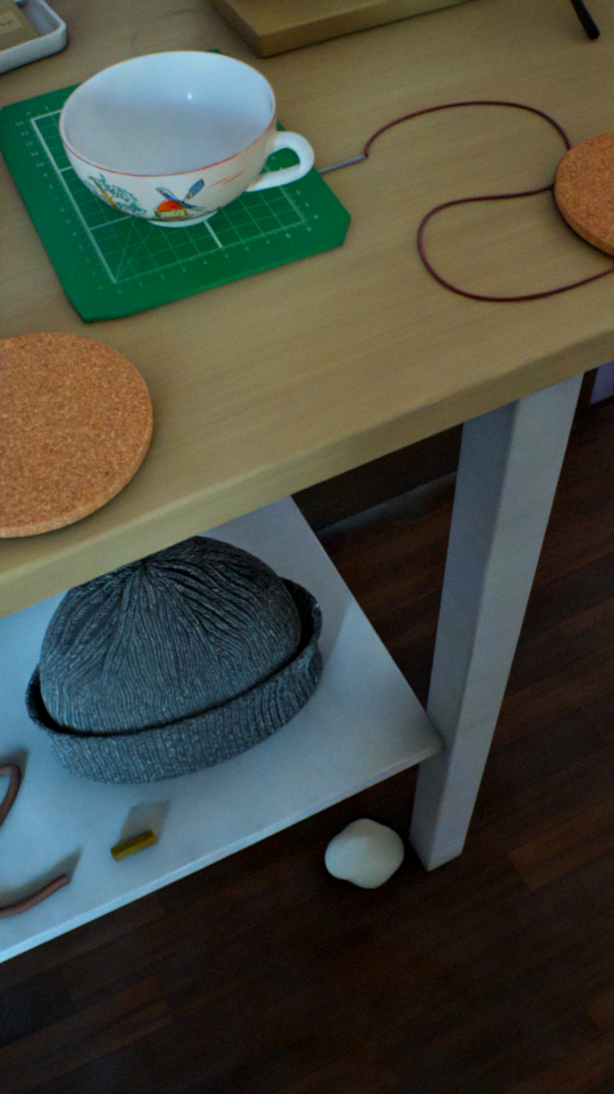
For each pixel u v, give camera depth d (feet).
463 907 3.540
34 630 2.990
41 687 2.535
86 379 1.453
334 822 3.707
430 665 4.020
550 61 1.890
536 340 1.514
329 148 1.754
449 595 2.320
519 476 1.865
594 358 1.566
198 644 2.374
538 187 1.694
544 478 1.912
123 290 1.567
